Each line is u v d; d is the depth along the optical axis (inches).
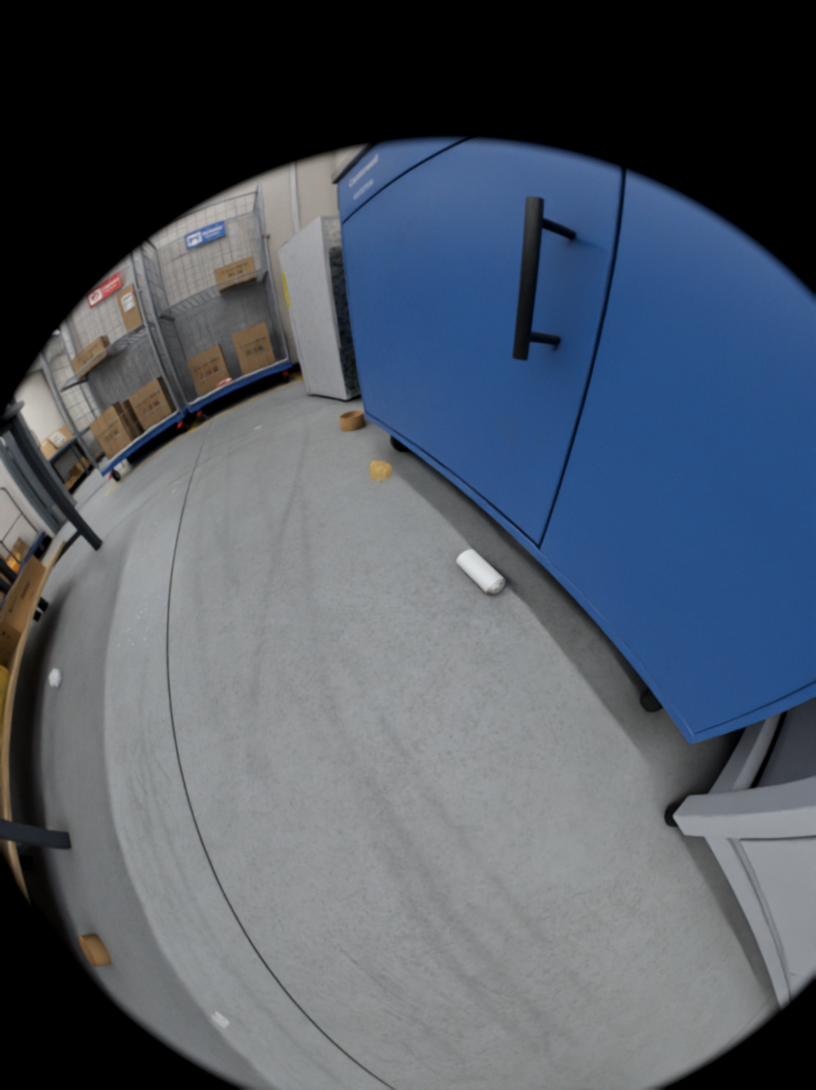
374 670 15.33
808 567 3.24
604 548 9.43
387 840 11.27
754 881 5.40
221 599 17.69
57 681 12.48
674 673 8.79
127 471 41.74
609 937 8.19
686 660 8.07
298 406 38.99
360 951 8.21
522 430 9.56
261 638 16.17
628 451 6.50
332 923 8.89
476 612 17.09
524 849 11.06
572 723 13.97
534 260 3.04
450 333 8.69
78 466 61.96
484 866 10.72
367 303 11.00
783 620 4.33
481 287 5.79
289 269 16.86
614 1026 4.38
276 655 15.64
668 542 6.96
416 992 7.05
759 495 3.78
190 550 20.64
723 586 5.83
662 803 11.57
